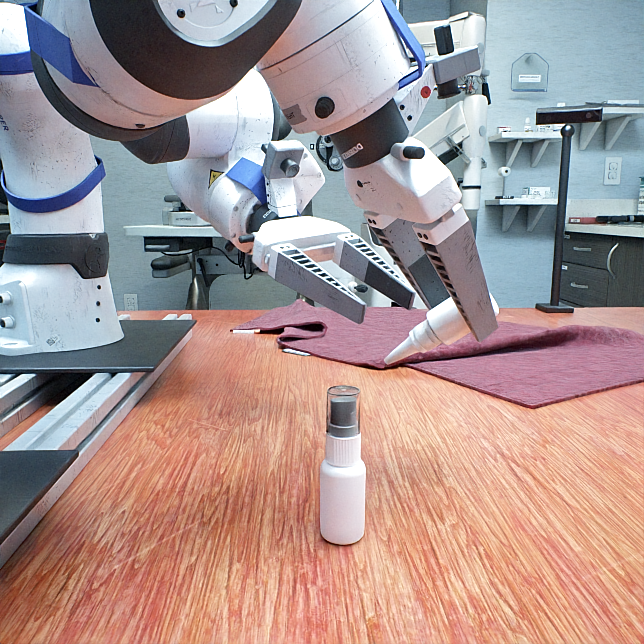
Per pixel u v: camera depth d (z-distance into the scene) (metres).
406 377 0.791
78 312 0.747
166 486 0.481
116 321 0.803
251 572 0.367
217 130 0.637
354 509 0.391
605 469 0.511
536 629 0.317
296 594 0.346
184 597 0.344
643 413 0.651
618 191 2.632
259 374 0.807
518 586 0.353
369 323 1.142
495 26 2.482
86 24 0.293
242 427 0.611
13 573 0.367
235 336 1.048
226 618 0.326
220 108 0.629
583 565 0.374
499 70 2.515
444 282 0.445
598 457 0.536
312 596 0.344
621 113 2.380
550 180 2.611
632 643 0.307
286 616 0.327
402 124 0.405
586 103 2.410
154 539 0.404
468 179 2.165
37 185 0.709
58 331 0.736
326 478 0.390
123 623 0.322
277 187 0.625
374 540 0.402
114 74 0.306
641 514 0.436
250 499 0.459
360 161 0.407
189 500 0.458
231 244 0.672
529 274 2.686
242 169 0.652
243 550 0.391
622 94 2.554
